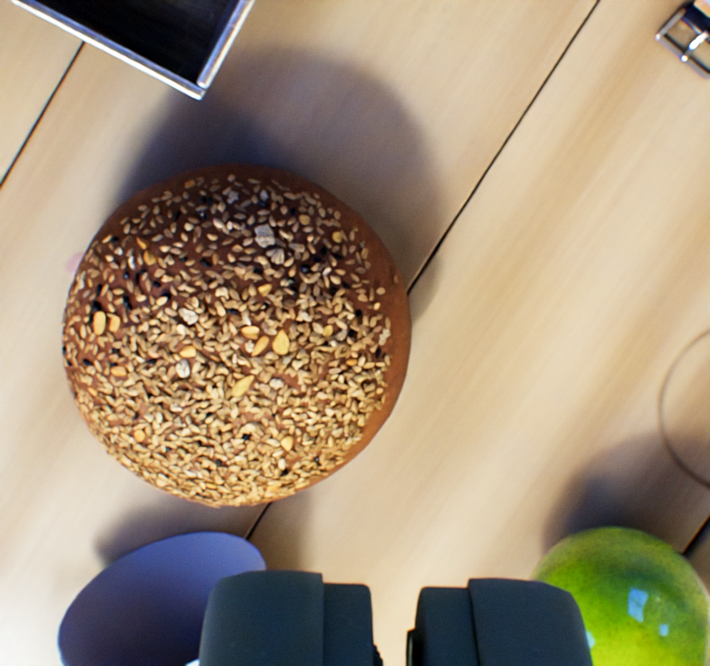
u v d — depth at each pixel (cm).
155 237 49.8
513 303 55.6
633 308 55.7
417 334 55.9
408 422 56.7
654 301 55.7
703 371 56.3
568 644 13.0
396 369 51.8
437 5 53.0
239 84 53.6
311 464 51.3
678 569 54.2
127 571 57.7
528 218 54.9
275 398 49.9
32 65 53.4
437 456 57.0
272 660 12.5
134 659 57.9
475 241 55.1
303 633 12.8
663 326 55.9
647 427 56.8
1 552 57.8
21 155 54.2
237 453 50.6
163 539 57.7
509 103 53.9
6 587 58.1
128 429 50.6
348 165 54.3
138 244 49.9
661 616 53.1
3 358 55.9
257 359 49.5
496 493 57.4
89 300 50.5
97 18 46.1
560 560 54.7
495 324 55.8
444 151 54.3
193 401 49.8
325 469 52.1
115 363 50.0
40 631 58.6
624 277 55.4
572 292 55.5
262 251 49.6
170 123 53.9
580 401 56.6
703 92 53.8
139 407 50.3
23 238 54.9
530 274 55.4
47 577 58.0
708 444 57.0
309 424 50.5
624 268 55.4
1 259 55.0
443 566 58.1
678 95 53.9
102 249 50.6
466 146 54.2
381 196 54.6
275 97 53.7
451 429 56.8
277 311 49.4
